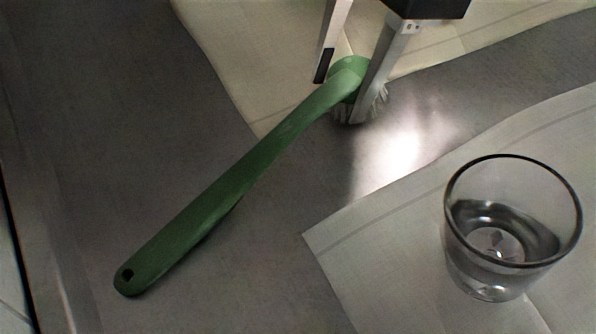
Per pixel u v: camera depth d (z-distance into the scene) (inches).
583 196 15.18
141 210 16.09
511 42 18.67
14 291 11.96
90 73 19.46
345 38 19.39
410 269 14.39
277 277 14.58
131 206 16.20
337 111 17.01
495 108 17.15
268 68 18.86
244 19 20.37
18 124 15.27
